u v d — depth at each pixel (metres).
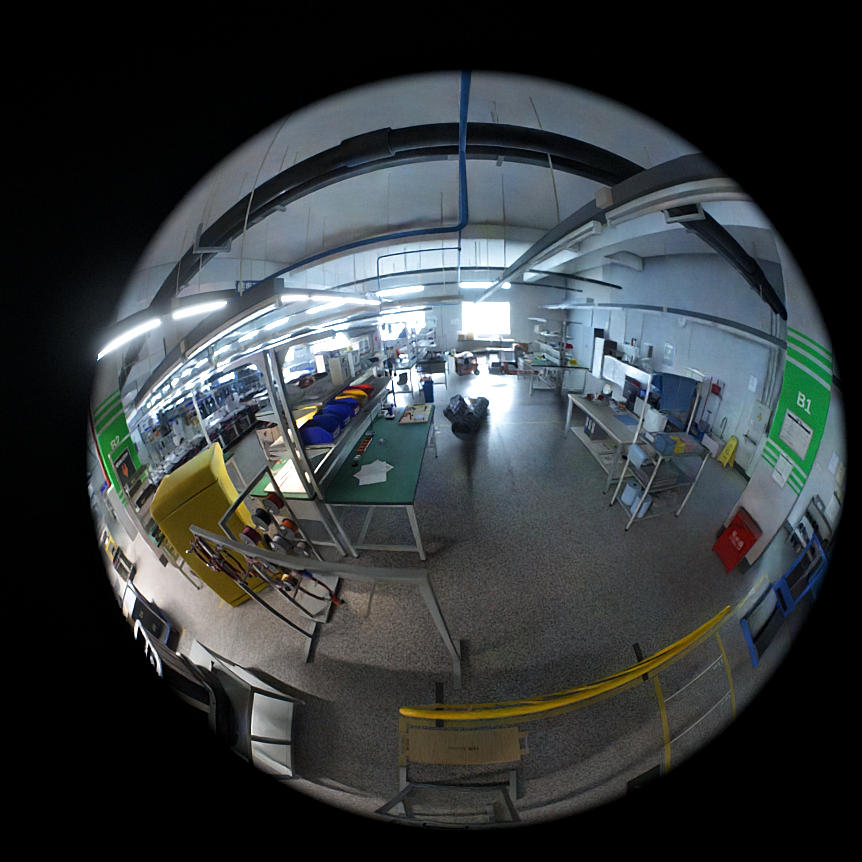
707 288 2.380
